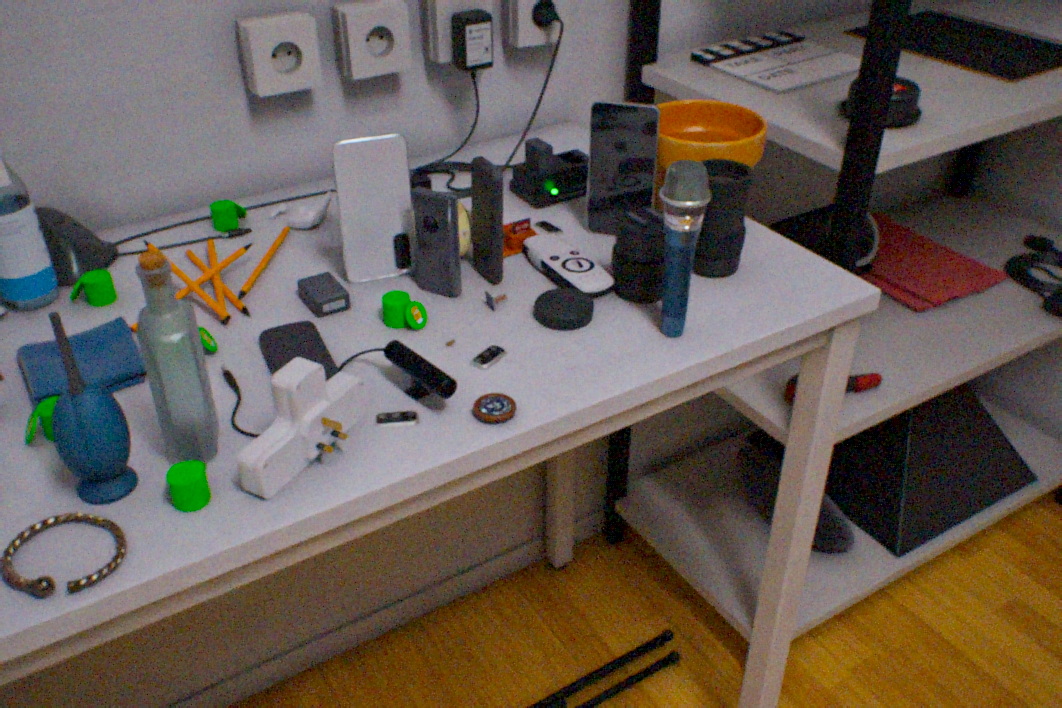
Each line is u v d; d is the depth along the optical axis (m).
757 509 1.901
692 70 1.426
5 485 0.803
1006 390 2.181
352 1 1.216
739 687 1.704
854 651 1.768
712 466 2.006
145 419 0.875
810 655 1.760
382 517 0.845
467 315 1.019
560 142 1.410
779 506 1.250
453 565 1.829
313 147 1.280
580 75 1.454
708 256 1.064
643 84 1.461
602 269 1.059
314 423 0.799
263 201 1.250
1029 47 1.493
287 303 1.040
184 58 1.141
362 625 1.761
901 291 1.731
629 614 1.839
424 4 1.253
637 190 1.125
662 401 0.979
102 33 1.083
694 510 1.899
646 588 1.892
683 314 0.968
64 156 1.122
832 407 1.144
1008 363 2.155
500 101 1.400
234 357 0.956
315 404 0.806
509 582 1.906
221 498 0.789
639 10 1.409
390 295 0.999
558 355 0.957
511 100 1.410
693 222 0.904
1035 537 2.004
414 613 1.822
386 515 0.847
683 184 0.884
